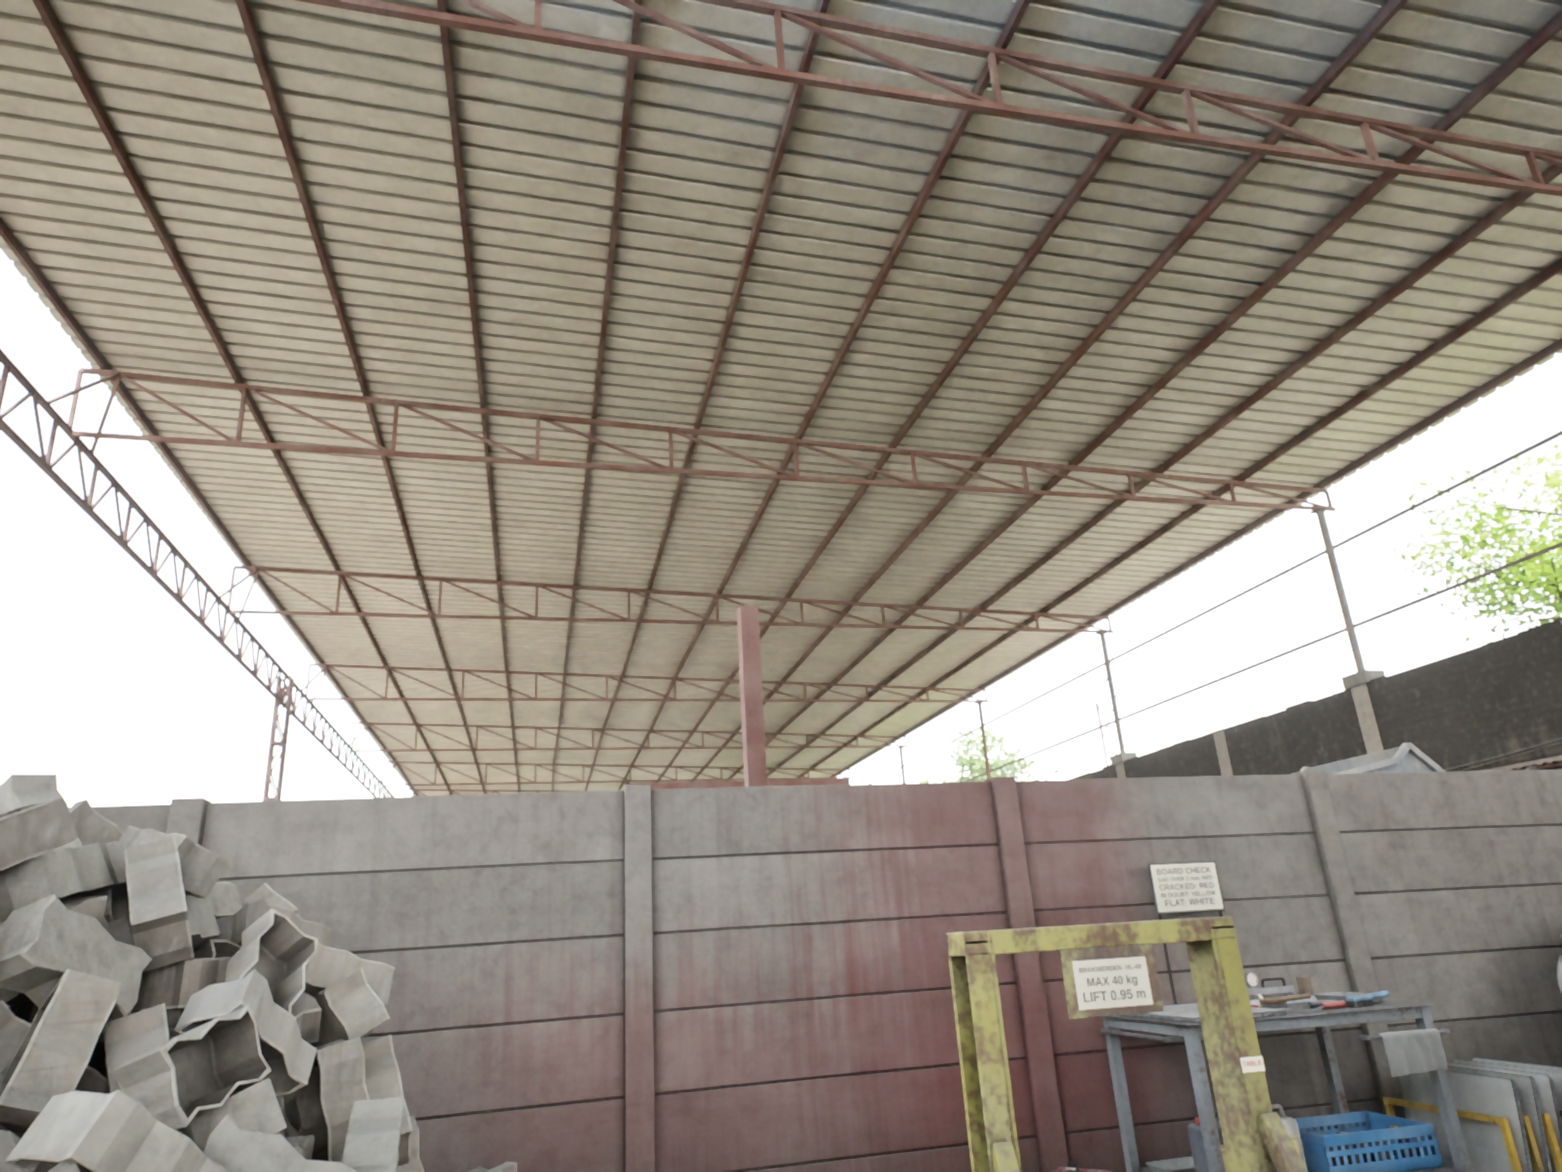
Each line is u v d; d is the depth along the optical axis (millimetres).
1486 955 5330
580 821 4470
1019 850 4874
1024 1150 4446
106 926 2232
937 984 4602
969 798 4940
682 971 4361
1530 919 5467
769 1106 4262
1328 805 5371
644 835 4479
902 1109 4384
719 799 4647
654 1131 4099
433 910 4210
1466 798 5639
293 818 4205
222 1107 1963
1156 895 4882
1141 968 1360
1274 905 5137
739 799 4669
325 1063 2316
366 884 4184
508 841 4371
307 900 4114
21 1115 1799
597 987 4260
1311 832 5342
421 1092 3985
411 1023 4055
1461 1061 4807
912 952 4624
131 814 4073
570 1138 4053
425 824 4316
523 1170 3979
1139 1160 4550
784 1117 4262
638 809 4510
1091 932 1360
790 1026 4388
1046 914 4834
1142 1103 4640
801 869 4629
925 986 4586
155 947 2233
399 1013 4057
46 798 2511
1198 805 5231
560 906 4331
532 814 4432
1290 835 5302
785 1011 4403
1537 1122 4217
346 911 4134
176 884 2309
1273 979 4802
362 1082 2373
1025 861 4862
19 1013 2504
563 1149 4035
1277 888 5179
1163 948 4917
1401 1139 4162
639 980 4273
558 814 4458
